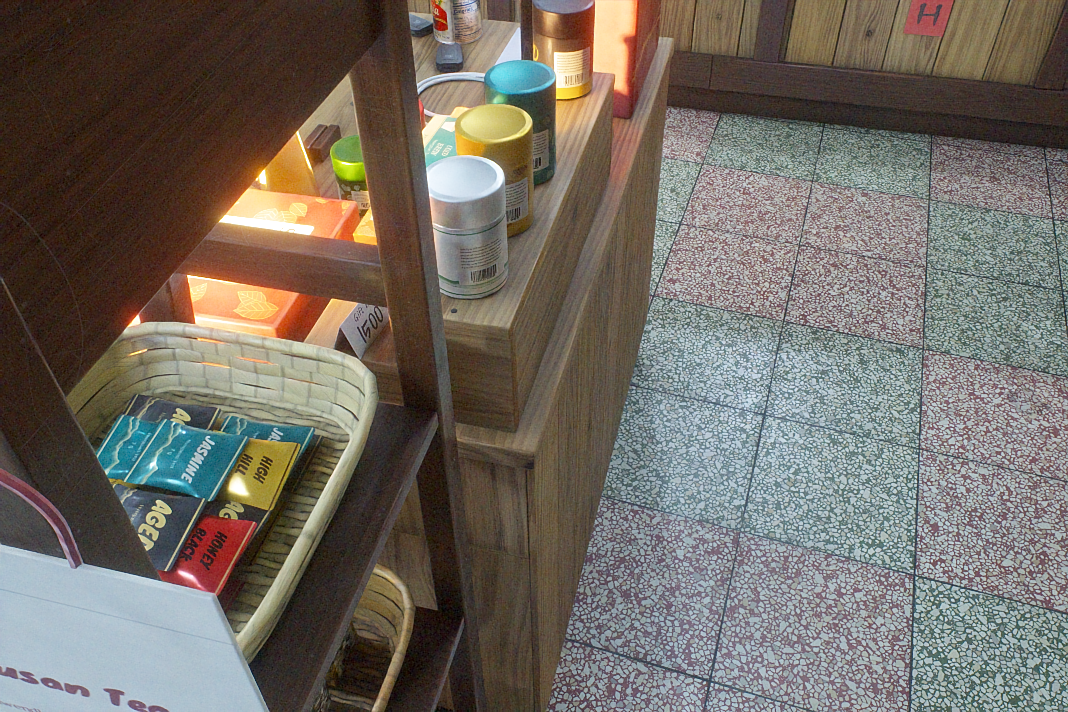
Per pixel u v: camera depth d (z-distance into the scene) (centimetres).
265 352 70.1
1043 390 191.0
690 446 180.9
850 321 207.3
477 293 80.5
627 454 179.6
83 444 30.9
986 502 170.3
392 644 88.8
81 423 68.4
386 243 61.1
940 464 177.0
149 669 29.5
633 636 151.3
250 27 38.1
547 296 92.5
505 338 79.1
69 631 29.1
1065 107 247.0
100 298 31.7
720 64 262.6
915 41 247.4
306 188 115.4
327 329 88.9
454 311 79.7
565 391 100.3
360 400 68.1
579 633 151.8
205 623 26.2
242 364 71.0
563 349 96.7
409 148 55.8
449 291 80.7
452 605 91.3
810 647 149.5
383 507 64.6
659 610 154.7
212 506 61.5
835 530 166.1
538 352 92.7
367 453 68.3
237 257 65.9
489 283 80.4
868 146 261.6
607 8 121.4
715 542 164.5
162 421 65.7
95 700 32.8
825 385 192.7
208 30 35.3
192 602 25.5
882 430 183.4
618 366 150.8
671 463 177.9
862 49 252.1
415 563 106.7
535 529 96.3
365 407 64.0
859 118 267.6
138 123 32.2
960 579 158.5
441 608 92.2
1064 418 185.2
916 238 229.6
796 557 162.0
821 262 223.1
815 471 176.0
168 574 57.3
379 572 87.0
